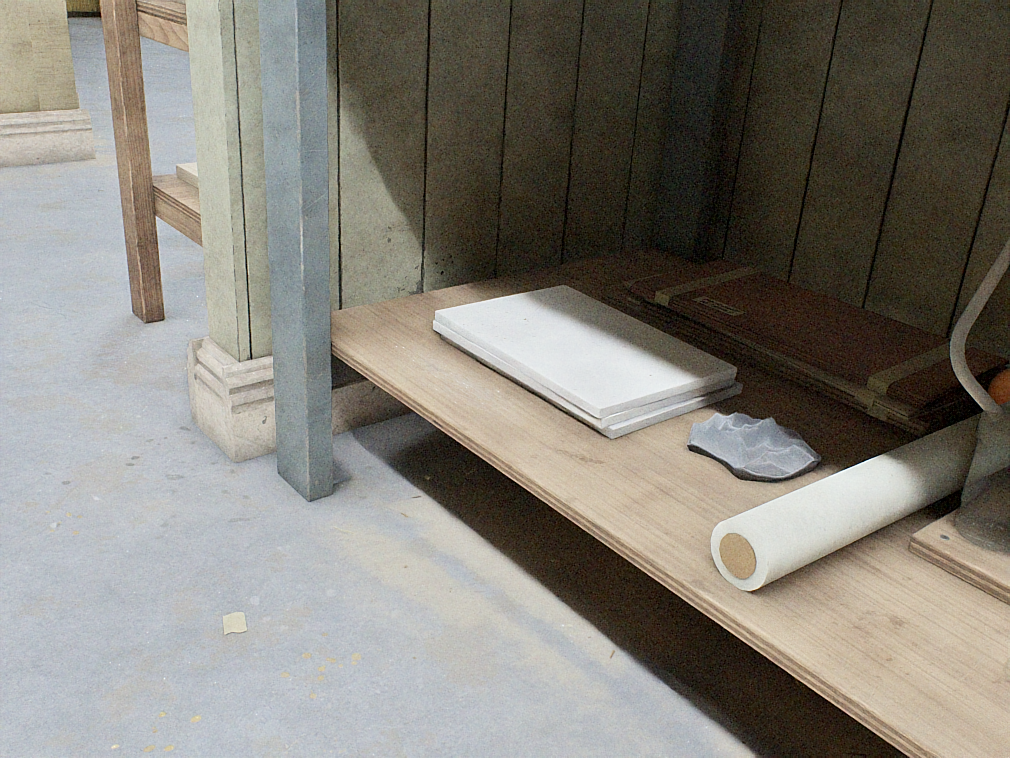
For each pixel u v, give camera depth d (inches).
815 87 57.87
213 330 55.03
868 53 54.85
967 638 30.54
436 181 56.81
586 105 61.79
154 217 68.28
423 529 49.47
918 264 55.29
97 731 36.40
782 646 29.69
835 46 56.31
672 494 37.21
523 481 38.22
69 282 77.22
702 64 59.09
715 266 57.11
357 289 56.18
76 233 88.15
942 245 53.96
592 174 64.29
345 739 36.76
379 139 53.48
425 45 53.12
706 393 44.31
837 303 52.63
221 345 54.58
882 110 54.94
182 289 77.30
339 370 51.84
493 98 57.16
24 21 104.03
